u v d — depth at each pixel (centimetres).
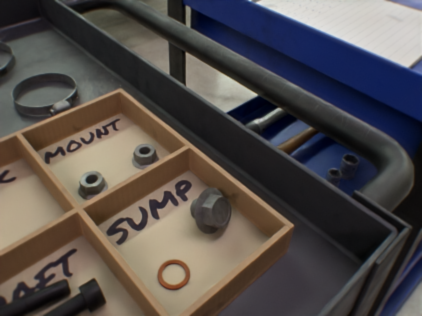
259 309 23.8
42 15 53.1
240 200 28.0
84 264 25.3
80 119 34.5
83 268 25.0
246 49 61.5
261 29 52.1
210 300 21.6
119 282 24.4
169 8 64.9
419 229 45.6
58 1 47.6
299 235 27.9
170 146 32.8
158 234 27.1
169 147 33.0
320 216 27.6
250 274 23.9
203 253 26.1
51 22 51.6
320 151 86.7
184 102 35.1
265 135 90.4
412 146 47.0
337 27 55.2
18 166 31.7
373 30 54.8
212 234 27.2
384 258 21.5
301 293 24.6
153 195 29.7
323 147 87.8
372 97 43.9
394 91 41.7
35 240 24.3
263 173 30.6
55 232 25.1
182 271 25.1
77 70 43.7
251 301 24.1
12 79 42.0
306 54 48.3
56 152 33.0
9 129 35.8
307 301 24.2
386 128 48.6
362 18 57.8
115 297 23.7
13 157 31.8
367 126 32.8
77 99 39.6
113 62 42.6
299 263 26.2
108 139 34.4
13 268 24.1
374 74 42.6
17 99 39.3
